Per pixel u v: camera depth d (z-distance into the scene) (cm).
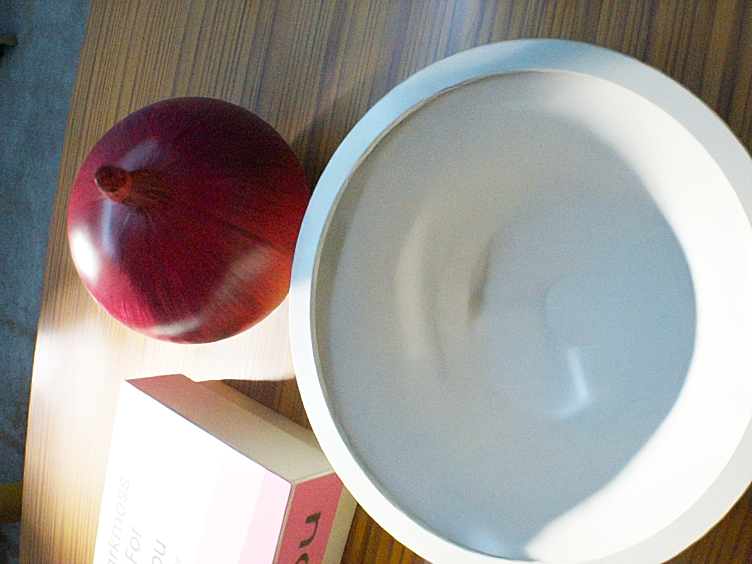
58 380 37.0
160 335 24.8
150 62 33.3
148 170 22.8
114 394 34.6
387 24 26.7
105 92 35.0
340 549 27.5
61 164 36.8
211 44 31.2
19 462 201.0
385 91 26.7
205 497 25.3
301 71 28.7
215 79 31.1
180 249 22.9
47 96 192.4
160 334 24.7
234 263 23.4
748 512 20.3
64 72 188.5
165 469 26.3
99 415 35.3
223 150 23.5
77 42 185.7
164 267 23.0
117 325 34.4
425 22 25.8
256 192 23.6
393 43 26.5
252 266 23.7
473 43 24.9
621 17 22.2
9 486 153.0
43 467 38.0
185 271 23.0
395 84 26.5
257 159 23.9
